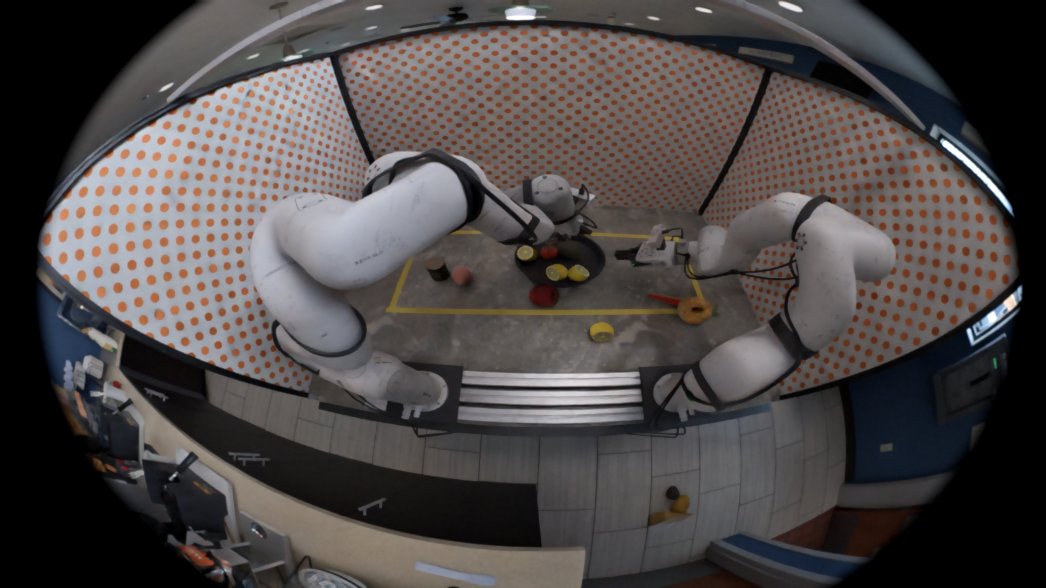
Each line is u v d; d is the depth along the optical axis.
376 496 0.580
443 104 0.716
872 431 0.709
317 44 1.701
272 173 0.476
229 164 0.337
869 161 0.271
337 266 0.172
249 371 0.436
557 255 0.958
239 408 1.176
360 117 0.723
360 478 0.737
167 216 0.223
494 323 0.793
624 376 0.646
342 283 0.186
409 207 0.199
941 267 0.140
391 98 0.669
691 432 1.209
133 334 0.150
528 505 0.682
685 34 2.226
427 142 0.862
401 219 0.198
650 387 0.618
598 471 1.109
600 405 0.635
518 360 0.720
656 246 0.634
